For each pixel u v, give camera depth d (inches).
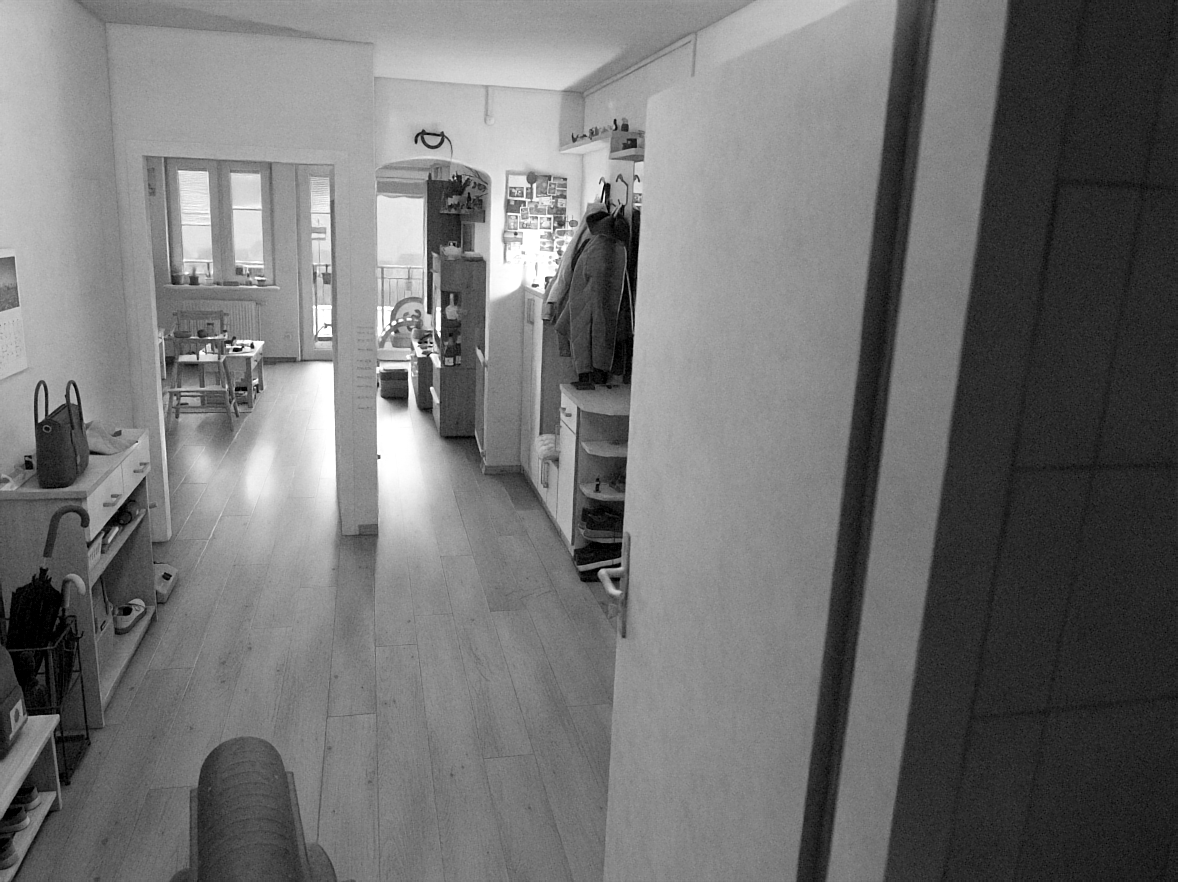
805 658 41.38
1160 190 30.30
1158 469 33.17
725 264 51.40
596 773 115.68
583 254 189.06
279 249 401.92
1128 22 28.49
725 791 51.74
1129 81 29.01
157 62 166.79
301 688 132.98
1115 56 28.68
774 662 44.85
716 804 53.24
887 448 34.58
